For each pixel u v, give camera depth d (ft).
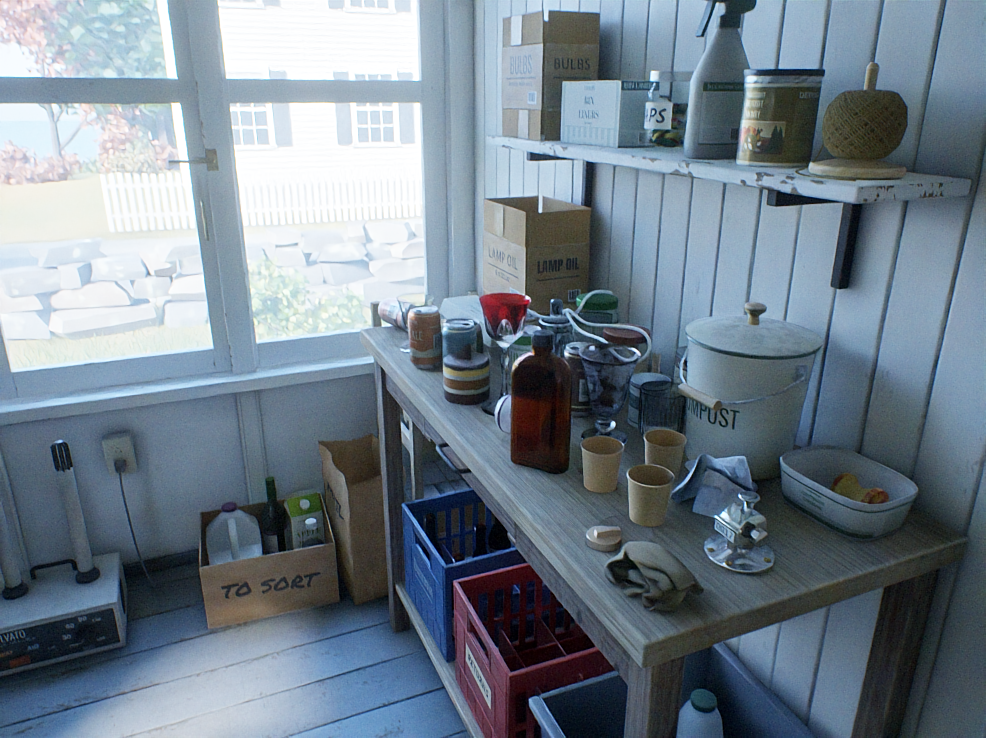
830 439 3.814
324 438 7.953
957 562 3.267
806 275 3.811
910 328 3.313
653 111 4.111
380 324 7.485
